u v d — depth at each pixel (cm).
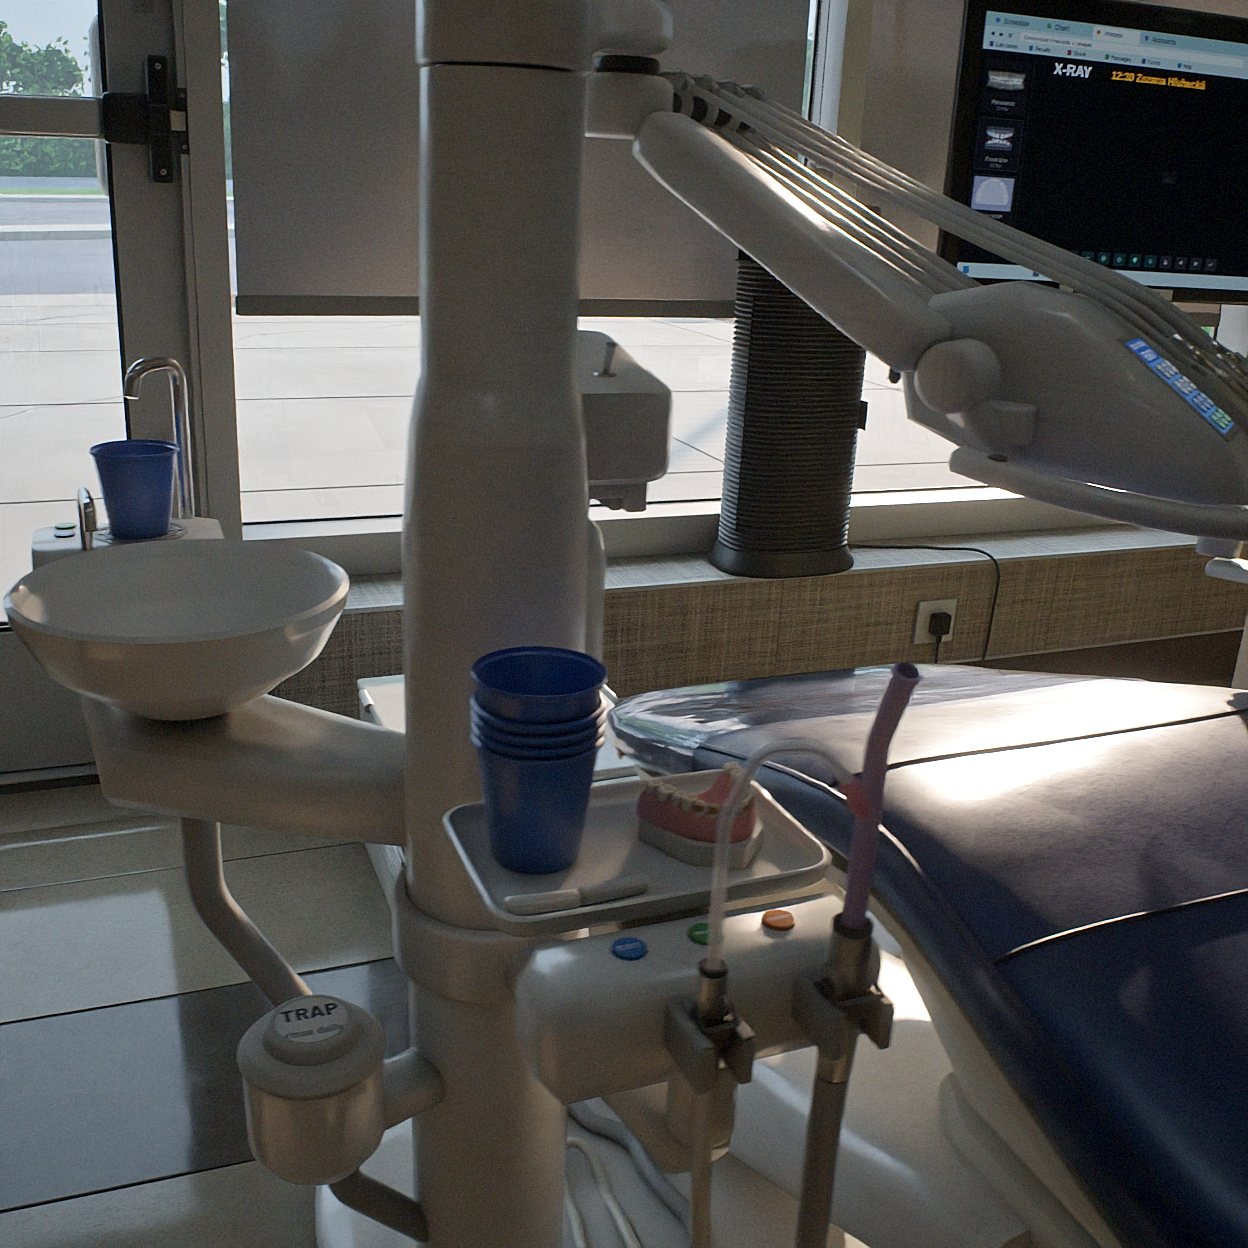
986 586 234.5
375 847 173.6
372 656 192.9
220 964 154.0
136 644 77.0
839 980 56.7
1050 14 131.4
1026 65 132.5
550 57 62.5
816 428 208.9
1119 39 134.4
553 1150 86.6
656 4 95.3
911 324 91.4
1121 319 103.6
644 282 213.6
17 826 183.3
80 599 92.2
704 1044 53.5
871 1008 56.8
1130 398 91.1
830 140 123.3
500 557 69.5
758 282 199.8
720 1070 60.8
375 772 81.3
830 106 211.9
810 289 94.9
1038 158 136.5
